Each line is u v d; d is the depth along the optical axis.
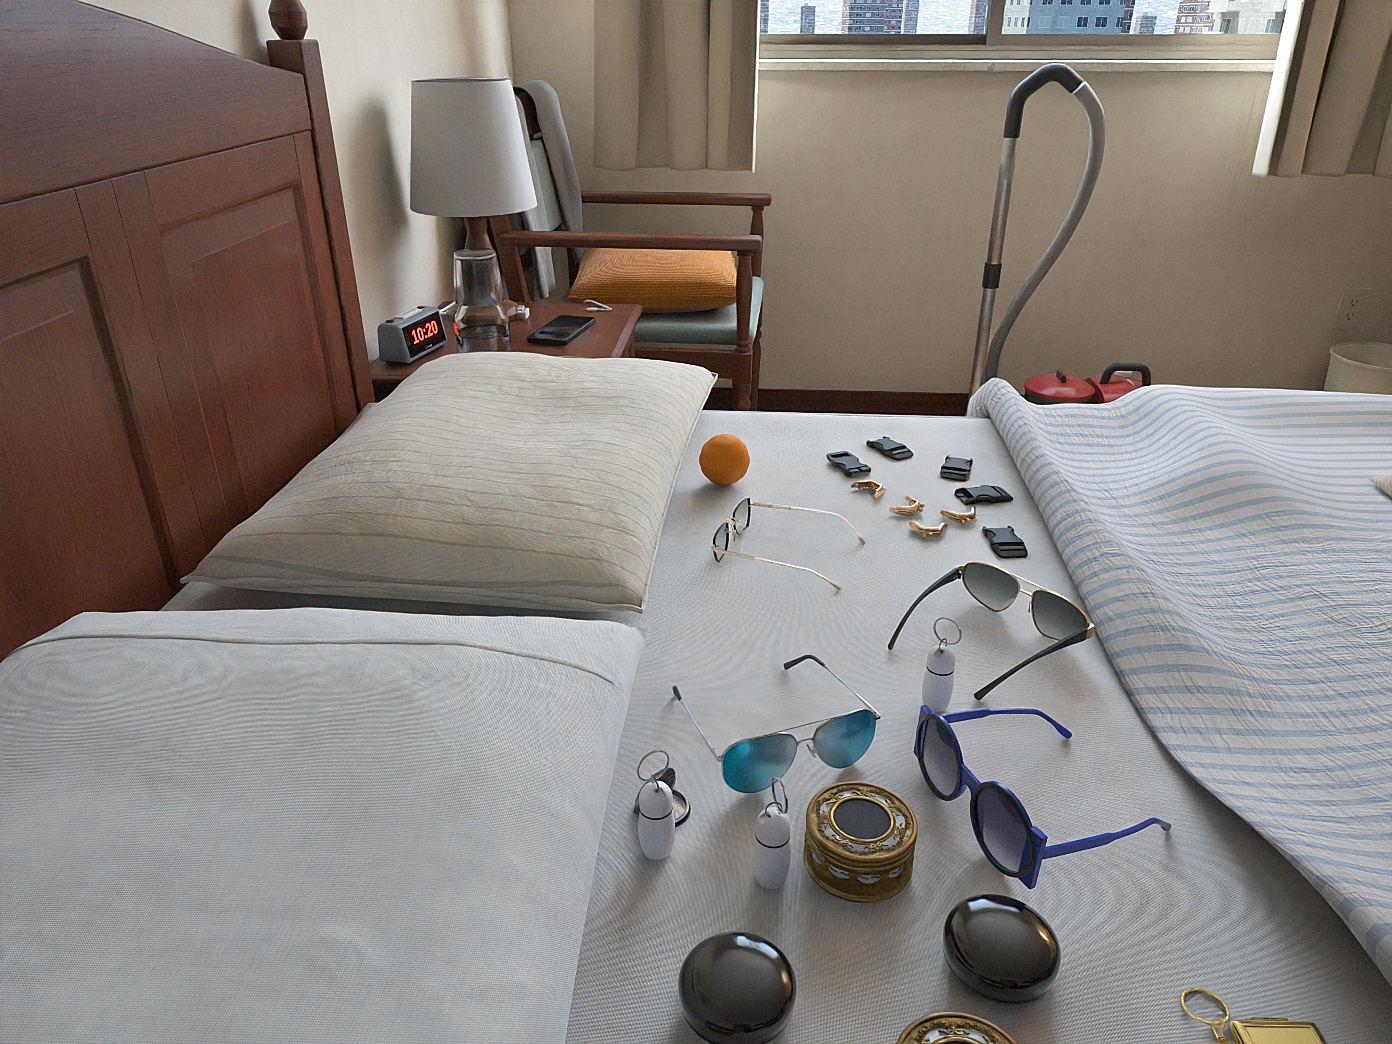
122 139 0.938
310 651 0.699
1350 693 0.830
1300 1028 0.562
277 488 1.273
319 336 1.395
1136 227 2.658
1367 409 1.334
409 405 1.188
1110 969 0.606
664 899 0.655
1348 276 2.677
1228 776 0.744
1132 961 0.611
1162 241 2.669
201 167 1.078
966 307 2.788
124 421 0.973
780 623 0.954
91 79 0.893
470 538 0.925
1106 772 0.765
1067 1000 0.587
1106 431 1.351
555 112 2.431
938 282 2.762
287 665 0.680
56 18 0.847
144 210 0.981
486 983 0.476
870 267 2.756
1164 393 1.370
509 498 0.967
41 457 0.853
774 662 0.896
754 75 2.400
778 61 2.503
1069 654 0.907
